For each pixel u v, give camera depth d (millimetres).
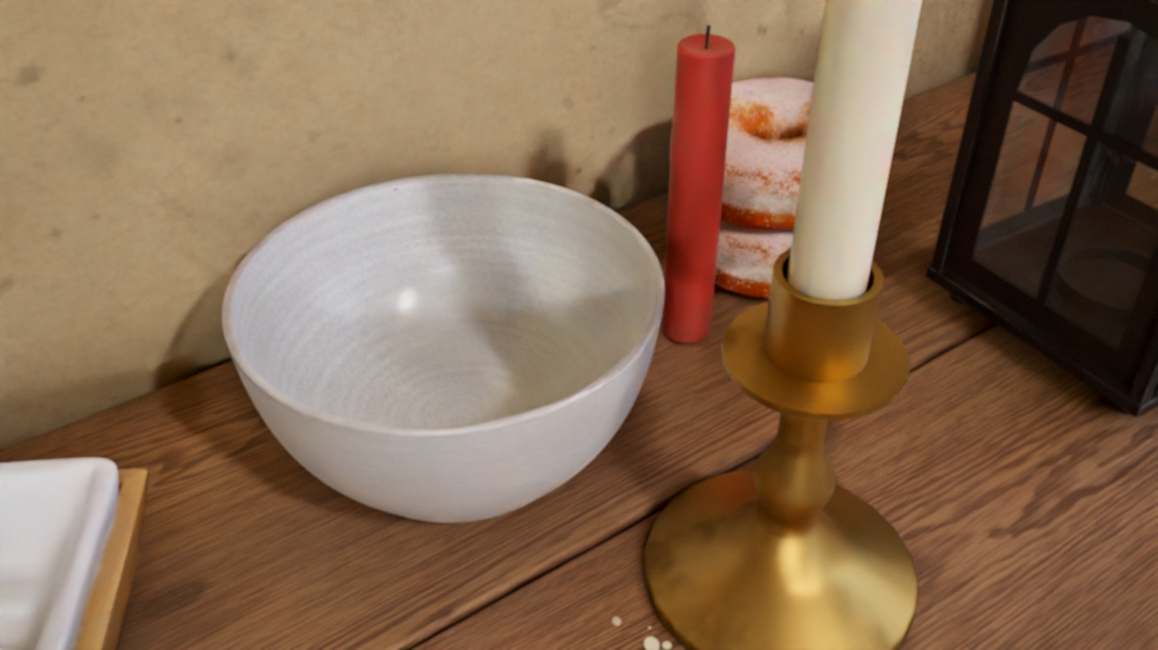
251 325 388
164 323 438
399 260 445
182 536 383
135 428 426
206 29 388
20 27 353
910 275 504
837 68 250
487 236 447
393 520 388
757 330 317
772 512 339
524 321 446
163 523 387
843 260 278
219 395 441
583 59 496
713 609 345
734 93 489
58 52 363
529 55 477
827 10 248
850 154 260
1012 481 402
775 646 335
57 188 386
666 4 508
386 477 337
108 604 314
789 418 319
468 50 457
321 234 422
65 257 400
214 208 425
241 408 435
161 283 428
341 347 430
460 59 457
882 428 424
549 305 443
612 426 362
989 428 424
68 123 377
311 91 424
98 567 325
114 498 337
